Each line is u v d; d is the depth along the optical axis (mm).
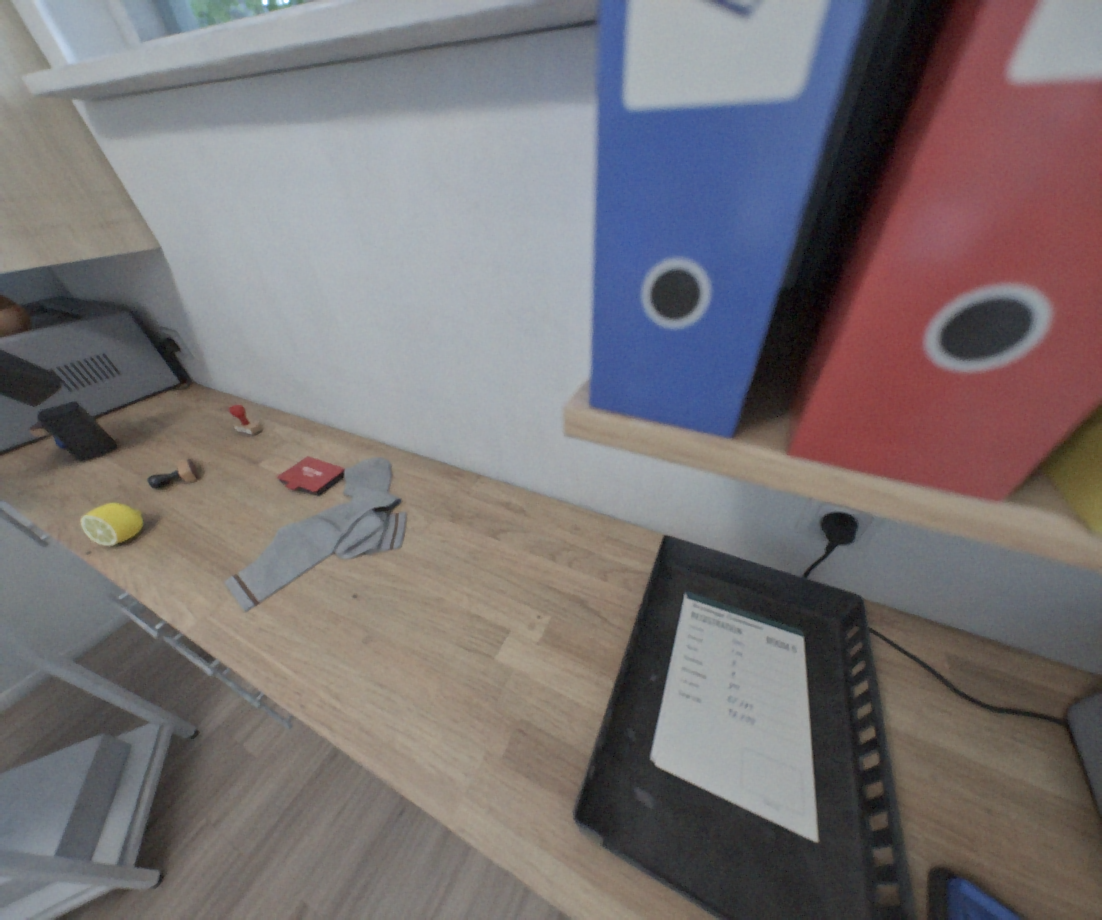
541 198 436
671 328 166
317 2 504
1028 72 91
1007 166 101
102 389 978
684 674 458
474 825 371
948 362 129
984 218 107
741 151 124
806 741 404
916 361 133
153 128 631
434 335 630
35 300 1125
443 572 598
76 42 629
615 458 616
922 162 106
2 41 606
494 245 493
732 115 120
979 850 351
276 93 501
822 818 367
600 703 451
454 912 908
